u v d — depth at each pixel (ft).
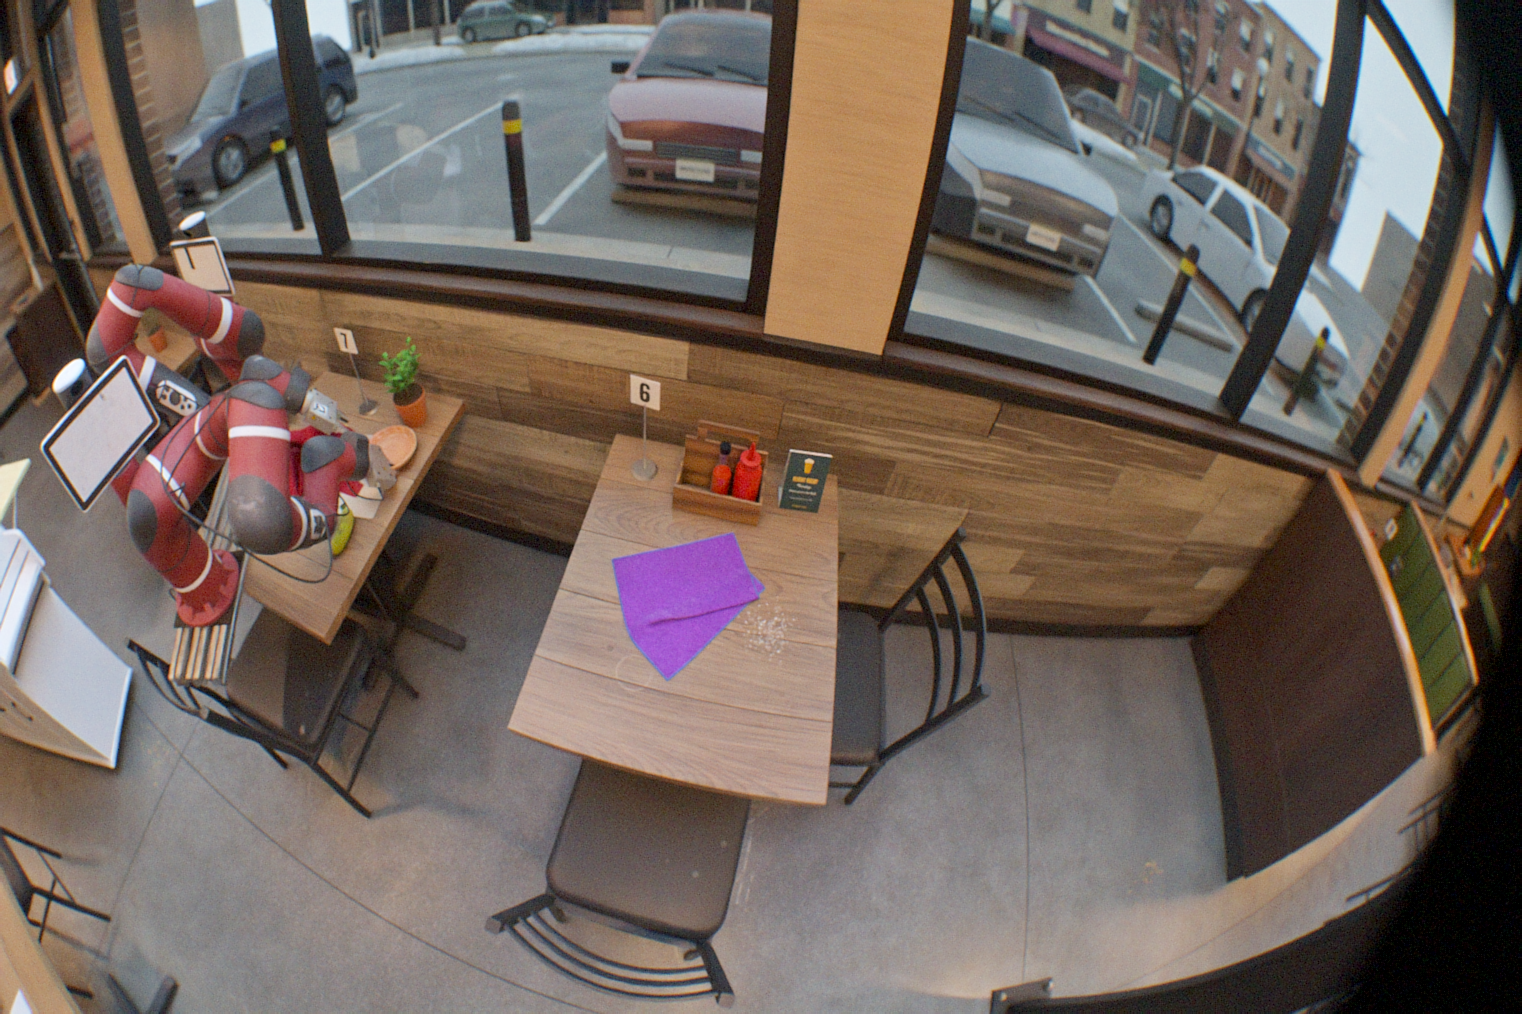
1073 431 3.623
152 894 2.562
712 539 3.870
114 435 2.212
